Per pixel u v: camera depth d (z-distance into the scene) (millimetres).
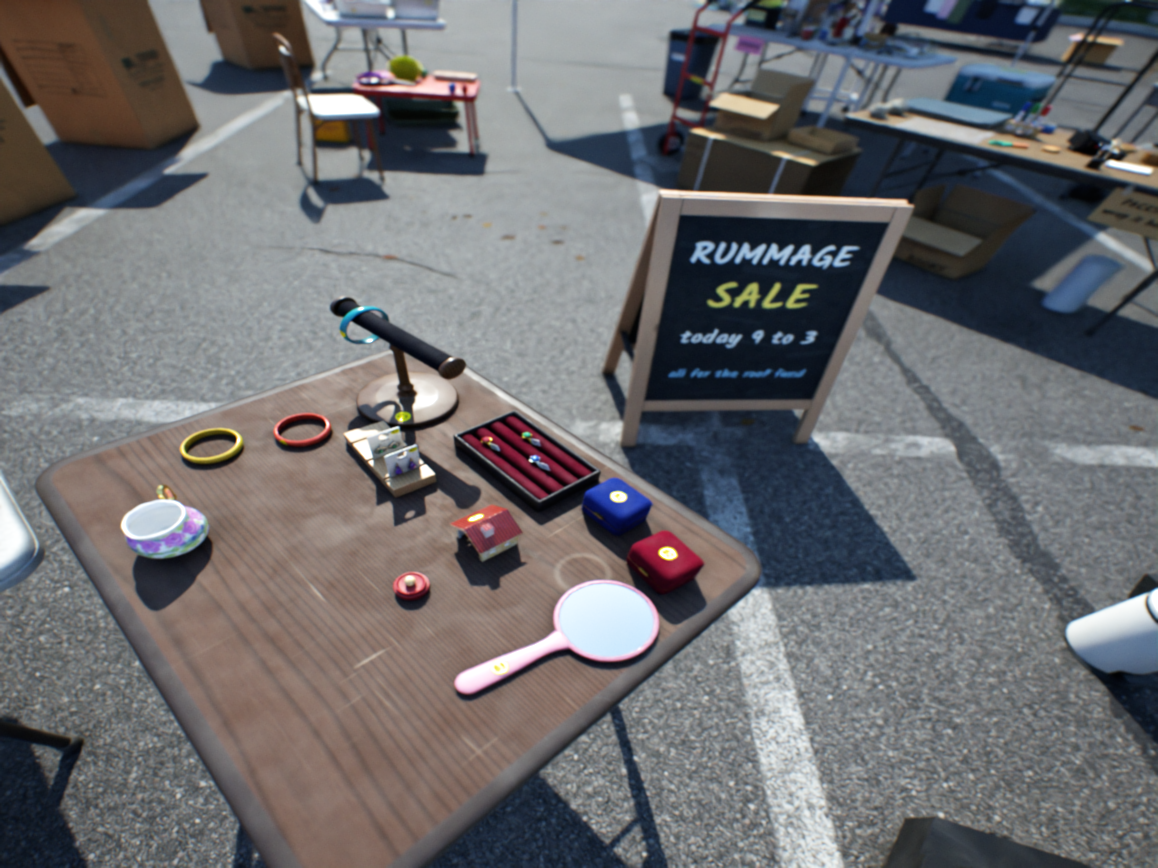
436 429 902
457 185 3501
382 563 713
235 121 4135
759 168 3340
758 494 1754
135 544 655
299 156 3537
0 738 1117
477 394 973
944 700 1311
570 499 814
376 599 676
